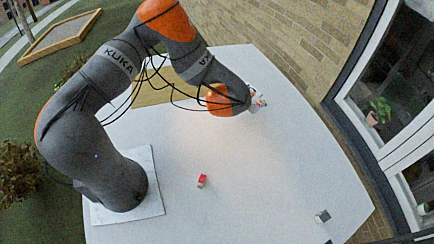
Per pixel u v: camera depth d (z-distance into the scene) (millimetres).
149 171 665
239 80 577
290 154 740
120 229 510
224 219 563
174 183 648
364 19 507
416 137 372
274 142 781
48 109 281
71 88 320
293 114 899
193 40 475
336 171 671
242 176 675
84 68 333
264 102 915
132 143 753
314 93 1022
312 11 816
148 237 505
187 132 804
